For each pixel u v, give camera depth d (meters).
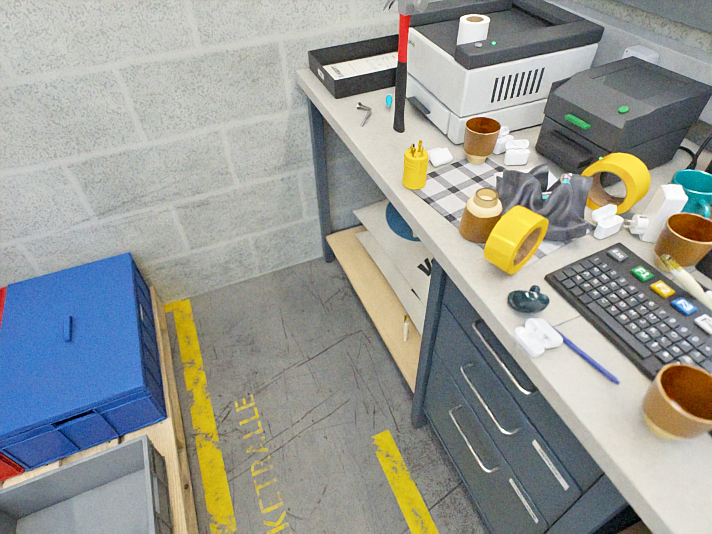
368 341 1.815
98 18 1.226
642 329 0.716
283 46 1.455
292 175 1.794
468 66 1.001
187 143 1.543
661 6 1.099
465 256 0.870
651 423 0.602
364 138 1.186
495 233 0.774
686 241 0.756
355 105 1.315
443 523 1.356
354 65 1.496
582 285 0.781
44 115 1.328
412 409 1.507
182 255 1.845
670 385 0.619
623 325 0.726
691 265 0.792
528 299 0.727
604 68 1.022
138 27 1.273
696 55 1.040
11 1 1.140
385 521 1.364
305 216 1.960
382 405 1.622
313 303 1.962
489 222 0.854
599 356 0.708
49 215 1.527
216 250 1.895
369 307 1.710
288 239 2.011
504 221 0.770
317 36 1.476
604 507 0.699
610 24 1.195
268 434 1.560
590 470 0.723
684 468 0.591
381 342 1.810
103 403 1.288
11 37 1.185
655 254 0.823
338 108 1.305
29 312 1.494
